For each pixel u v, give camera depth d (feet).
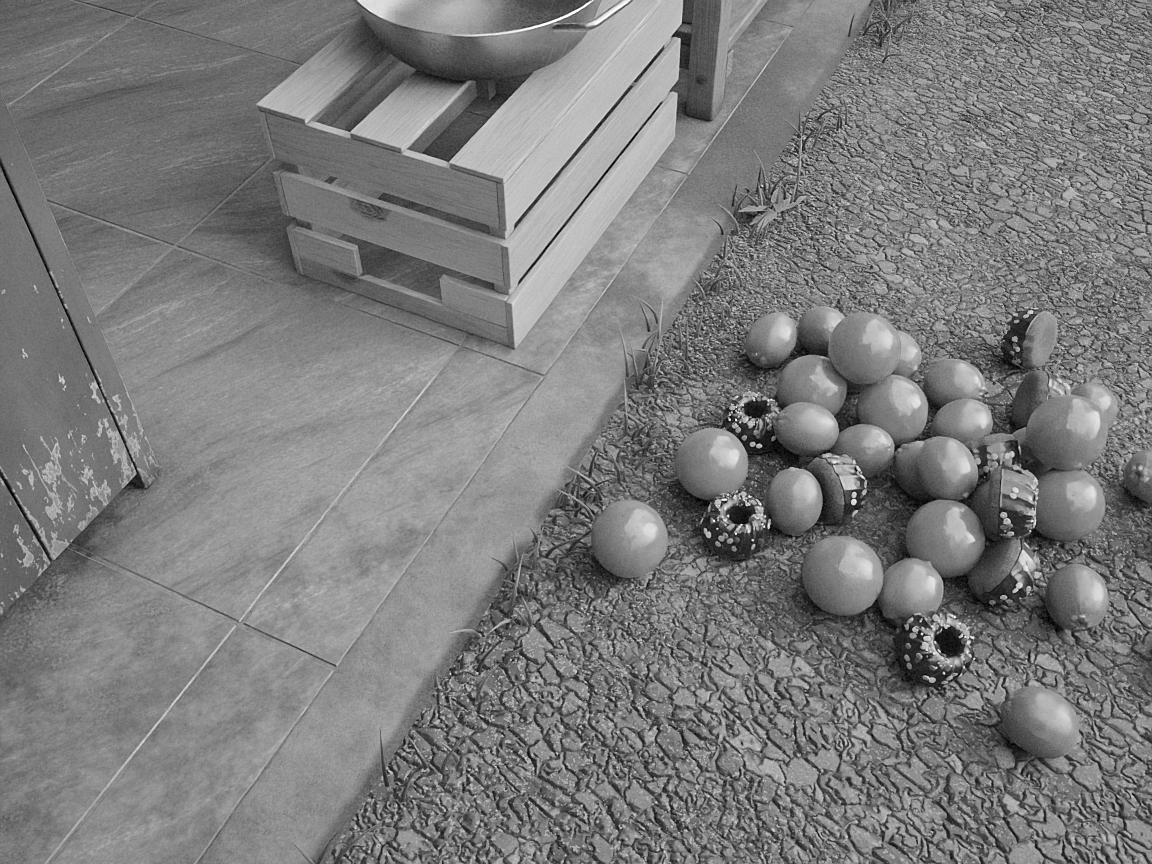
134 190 5.636
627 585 4.135
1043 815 3.576
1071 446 4.044
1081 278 5.170
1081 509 4.057
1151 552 4.209
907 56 6.353
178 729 3.786
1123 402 4.685
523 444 4.565
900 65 6.295
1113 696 3.837
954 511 4.007
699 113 5.955
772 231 5.398
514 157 4.351
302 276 5.220
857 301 5.085
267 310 5.077
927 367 4.821
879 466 4.315
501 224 4.433
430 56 4.494
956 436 4.390
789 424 4.319
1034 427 4.128
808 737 3.751
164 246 5.364
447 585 4.139
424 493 4.411
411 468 4.492
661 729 3.773
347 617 4.057
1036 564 3.952
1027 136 5.865
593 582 4.145
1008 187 5.597
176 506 4.381
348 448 4.560
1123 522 4.297
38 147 5.871
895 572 3.955
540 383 4.788
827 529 4.288
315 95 4.628
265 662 3.944
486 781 3.663
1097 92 6.113
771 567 4.180
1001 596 3.926
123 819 3.591
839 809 3.594
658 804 3.609
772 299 5.097
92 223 5.477
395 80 5.376
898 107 6.039
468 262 4.668
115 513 4.362
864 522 4.307
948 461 4.051
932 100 6.078
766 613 4.055
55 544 4.075
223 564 4.207
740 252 5.303
